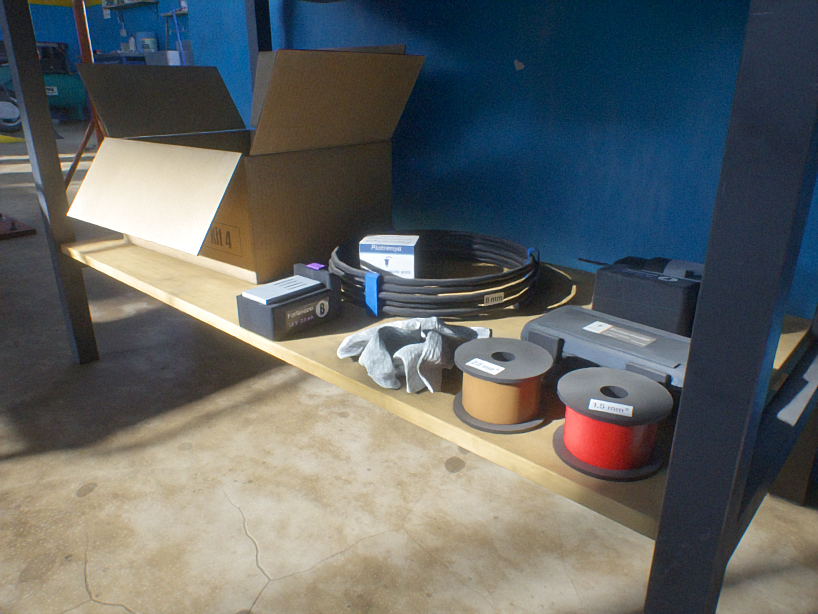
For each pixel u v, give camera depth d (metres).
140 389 1.149
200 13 1.630
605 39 0.921
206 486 0.873
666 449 0.510
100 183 1.053
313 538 0.774
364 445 0.970
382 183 1.091
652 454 0.496
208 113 1.278
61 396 1.124
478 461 0.929
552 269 0.996
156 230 0.908
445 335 0.633
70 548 0.758
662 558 0.420
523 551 0.751
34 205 2.863
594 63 0.941
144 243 1.121
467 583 0.704
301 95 0.846
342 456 0.942
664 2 0.852
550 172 1.042
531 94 1.028
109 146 1.079
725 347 0.354
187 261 1.039
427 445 0.970
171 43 7.614
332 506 0.832
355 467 0.915
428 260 1.048
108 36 8.729
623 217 0.974
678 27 0.848
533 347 0.574
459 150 1.161
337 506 0.832
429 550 0.753
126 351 1.311
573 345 0.622
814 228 0.800
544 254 1.092
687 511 0.398
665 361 0.567
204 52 1.665
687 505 0.397
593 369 0.530
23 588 0.699
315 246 0.999
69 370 1.226
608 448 0.471
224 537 0.776
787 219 0.316
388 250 0.903
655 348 0.599
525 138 1.058
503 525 0.795
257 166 0.876
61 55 8.951
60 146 5.472
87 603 0.678
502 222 1.137
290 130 0.880
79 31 2.406
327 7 1.302
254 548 0.757
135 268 1.008
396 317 0.796
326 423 1.033
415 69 0.985
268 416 1.055
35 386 1.162
